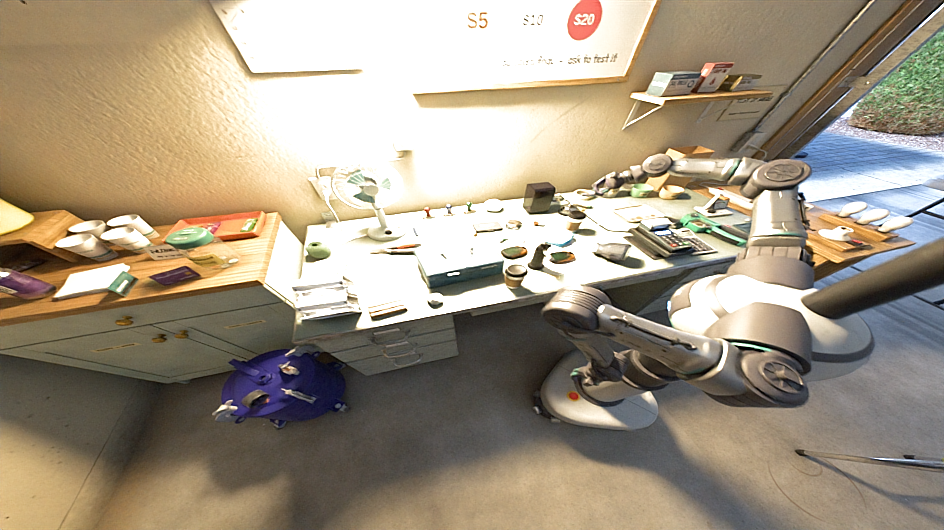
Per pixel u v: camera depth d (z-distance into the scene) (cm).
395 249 100.3
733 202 130.2
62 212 85.9
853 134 416.6
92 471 99.6
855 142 389.4
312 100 79.9
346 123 87.3
